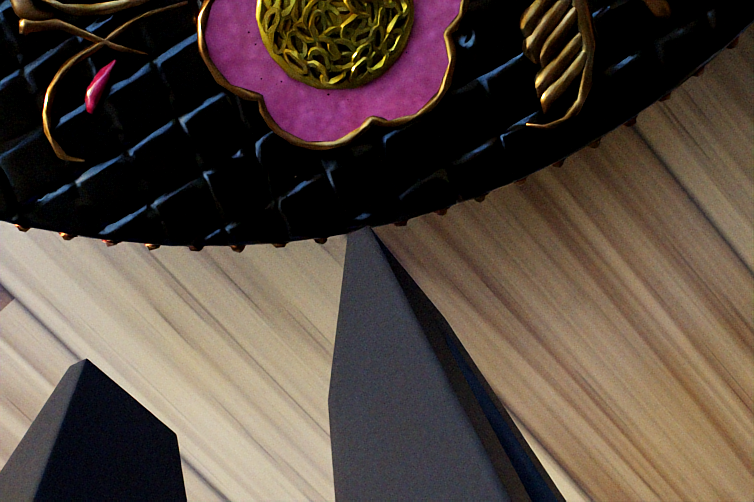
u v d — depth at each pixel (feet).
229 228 0.429
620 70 0.427
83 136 0.416
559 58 0.421
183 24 0.409
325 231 0.433
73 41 0.408
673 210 0.635
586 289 0.642
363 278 0.233
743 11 0.426
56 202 0.421
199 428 0.642
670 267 0.643
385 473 0.186
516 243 0.632
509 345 0.646
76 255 0.612
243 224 0.429
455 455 0.180
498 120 0.428
